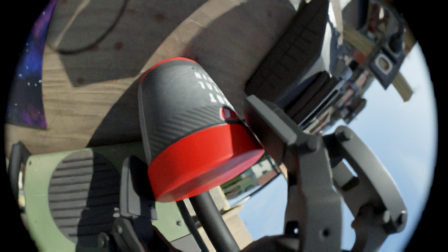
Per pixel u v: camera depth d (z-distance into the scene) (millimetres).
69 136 79
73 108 66
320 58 91
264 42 118
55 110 51
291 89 120
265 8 81
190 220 108
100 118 95
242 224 501
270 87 135
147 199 61
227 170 69
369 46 142
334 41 102
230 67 132
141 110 78
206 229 95
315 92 123
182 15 67
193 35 85
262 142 71
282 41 113
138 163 70
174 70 81
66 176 58
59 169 55
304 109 135
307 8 77
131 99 104
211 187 102
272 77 131
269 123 54
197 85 75
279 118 54
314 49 89
